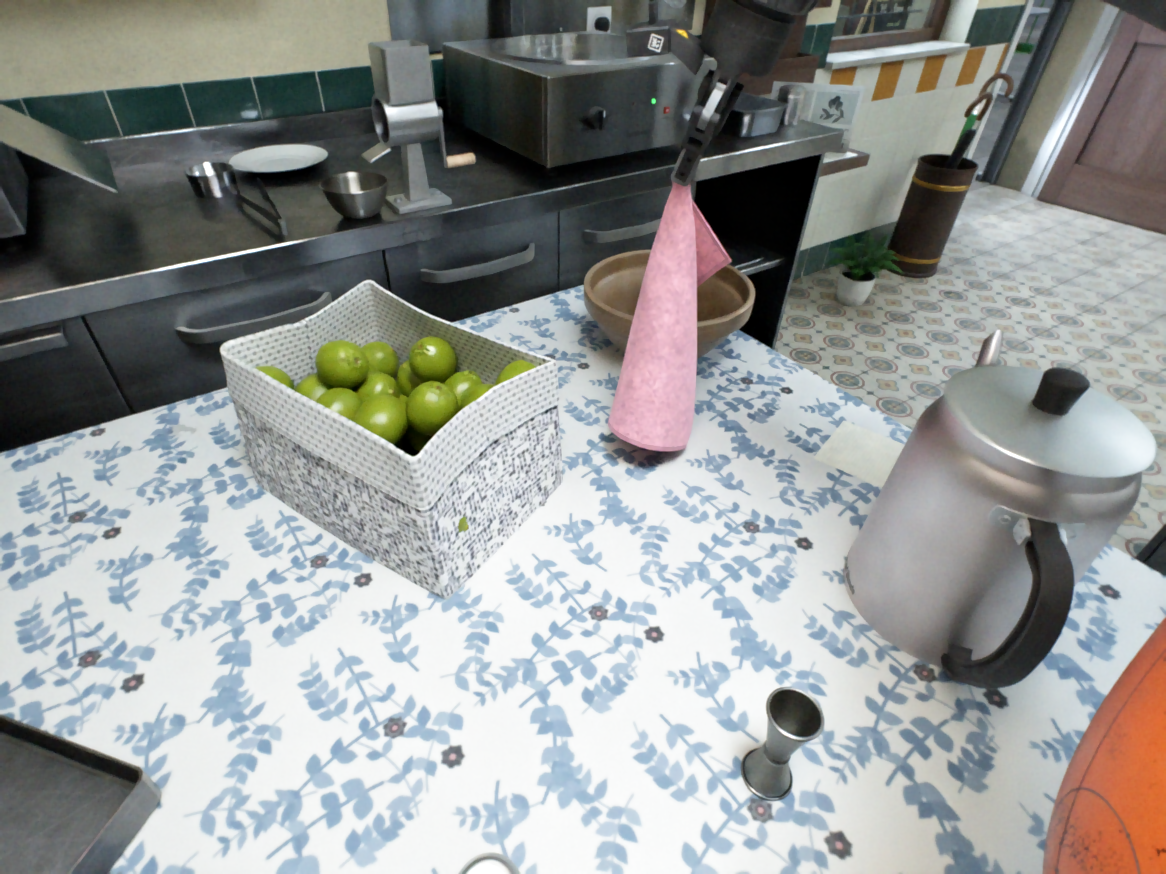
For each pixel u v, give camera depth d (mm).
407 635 686
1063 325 2718
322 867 518
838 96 2112
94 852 494
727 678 649
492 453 734
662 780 572
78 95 1334
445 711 621
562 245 1436
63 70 1303
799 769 580
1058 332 2671
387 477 642
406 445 839
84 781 565
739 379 1072
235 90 1473
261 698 630
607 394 1036
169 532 800
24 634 685
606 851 528
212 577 745
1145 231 3551
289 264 1118
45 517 819
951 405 573
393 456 619
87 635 684
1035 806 556
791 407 1011
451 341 831
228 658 664
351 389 851
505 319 1229
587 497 851
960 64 2840
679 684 644
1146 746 200
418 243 1248
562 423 976
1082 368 2456
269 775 573
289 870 516
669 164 1460
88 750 545
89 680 644
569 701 629
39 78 1290
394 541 704
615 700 630
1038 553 500
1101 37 3463
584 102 1296
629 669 656
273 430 741
